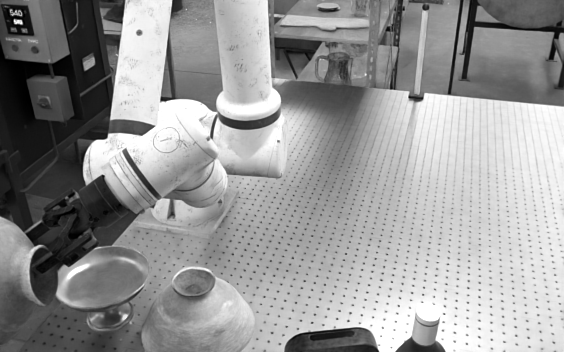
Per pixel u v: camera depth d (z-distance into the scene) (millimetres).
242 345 1209
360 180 1789
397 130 2084
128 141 1064
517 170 1839
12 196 2323
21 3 2014
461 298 1340
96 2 2684
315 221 1603
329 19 2654
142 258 1296
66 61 2215
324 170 1841
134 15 1095
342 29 2560
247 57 1311
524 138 2031
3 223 899
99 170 1055
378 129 2091
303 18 2672
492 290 1363
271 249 1497
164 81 4644
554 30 4319
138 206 937
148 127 1085
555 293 1353
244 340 1216
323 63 3358
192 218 1550
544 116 2183
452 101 2304
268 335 1243
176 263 1449
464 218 1614
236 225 1587
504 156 1920
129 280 1273
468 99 2320
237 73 1335
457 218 1614
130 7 1102
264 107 1388
